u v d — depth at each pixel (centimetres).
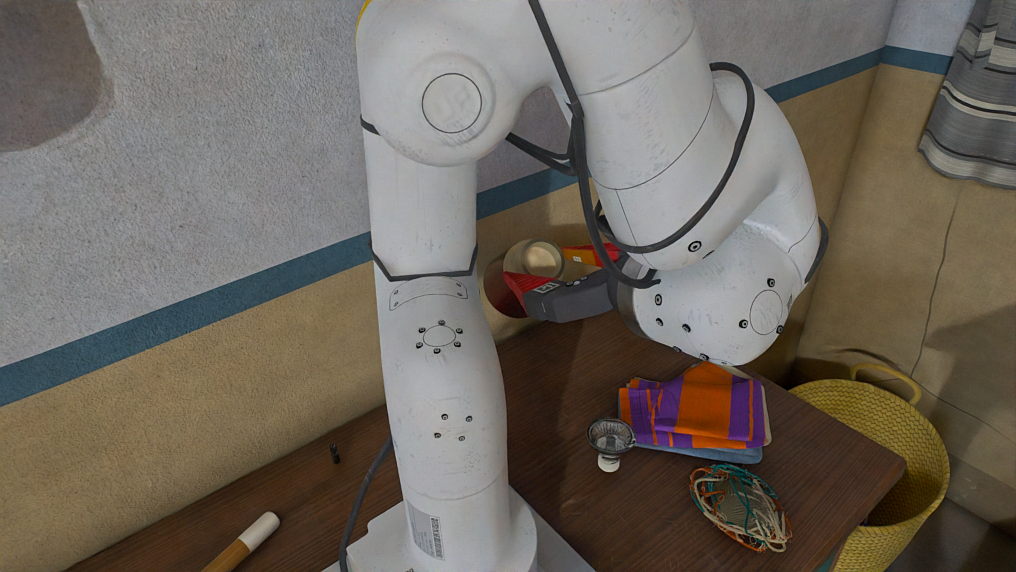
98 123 47.6
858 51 120.0
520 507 54.2
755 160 35.6
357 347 72.8
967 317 132.2
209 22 49.5
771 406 75.7
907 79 124.9
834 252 150.0
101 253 51.5
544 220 83.9
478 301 47.0
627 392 75.9
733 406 71.8
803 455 69.4
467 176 45.7
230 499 66.4
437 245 47.0
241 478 70.1
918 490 130.3
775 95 107.6
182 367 60.2
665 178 33.3
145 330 56.4
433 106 28.3
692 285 40.7
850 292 150.6
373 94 28.6
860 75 124.7
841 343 157.5
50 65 44.4
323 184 61.5
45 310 50.7
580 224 89.0
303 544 61.8
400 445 41.4
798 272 42.1
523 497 65.7
